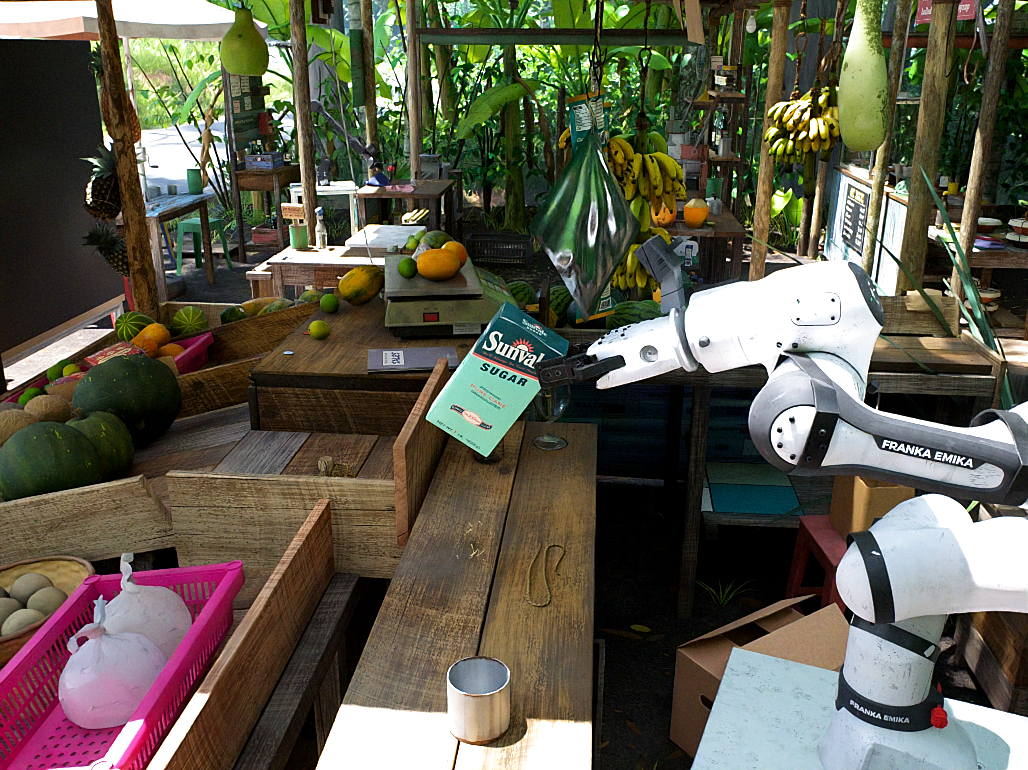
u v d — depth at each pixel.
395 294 2.268
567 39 7.772
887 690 1.201
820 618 2.440
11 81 3.345
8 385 5.203
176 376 2.409
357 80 6.302
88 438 2.003
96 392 2.128
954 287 5.029
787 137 3.248
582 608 1.376
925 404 3.299
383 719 1.144
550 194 1.290
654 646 2.948
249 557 1.759
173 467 2.050
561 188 1.305
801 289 0.902
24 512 1.770
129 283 7.011
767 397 0.874
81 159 3.810
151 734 1.327
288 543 1.740
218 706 1.211
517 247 8.359
